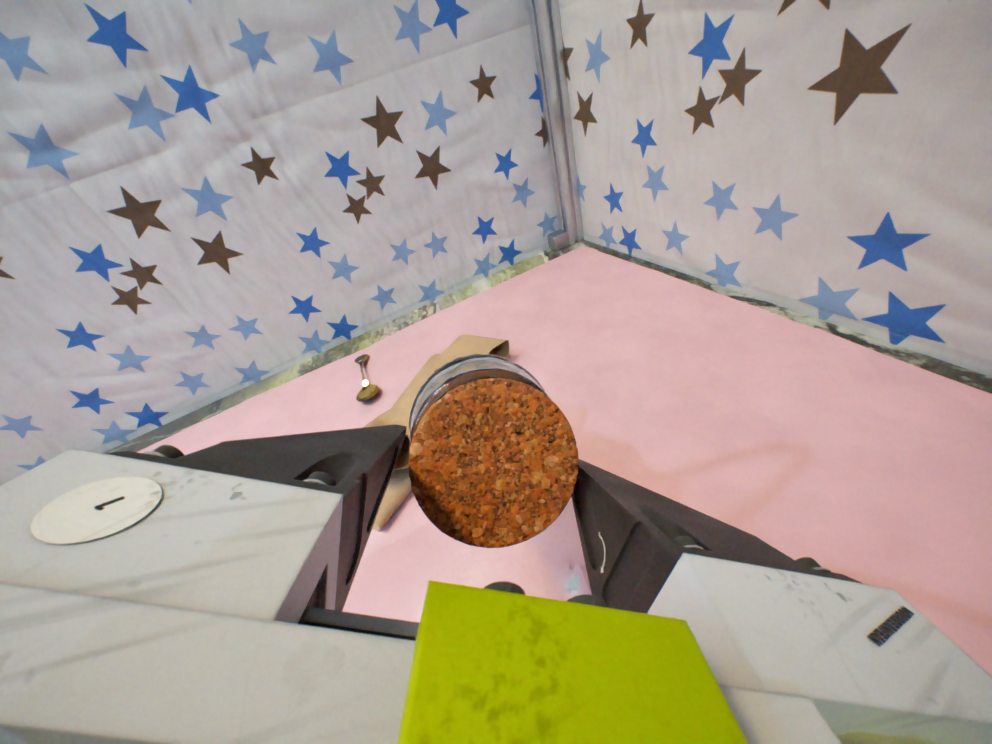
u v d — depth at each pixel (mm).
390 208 526
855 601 60
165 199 428
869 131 254
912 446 234
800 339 328
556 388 371
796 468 244
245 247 482
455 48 460
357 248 537
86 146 382
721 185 370
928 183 240
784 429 268
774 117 302
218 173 434
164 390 534
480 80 488
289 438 84
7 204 382
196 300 492
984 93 205
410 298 609
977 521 196
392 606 249
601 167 521
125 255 439
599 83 454
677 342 371
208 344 525
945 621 171
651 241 497
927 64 218
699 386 320
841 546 204
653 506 89
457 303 592
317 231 505
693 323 387
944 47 210
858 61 244
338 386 497
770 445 262
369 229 530
